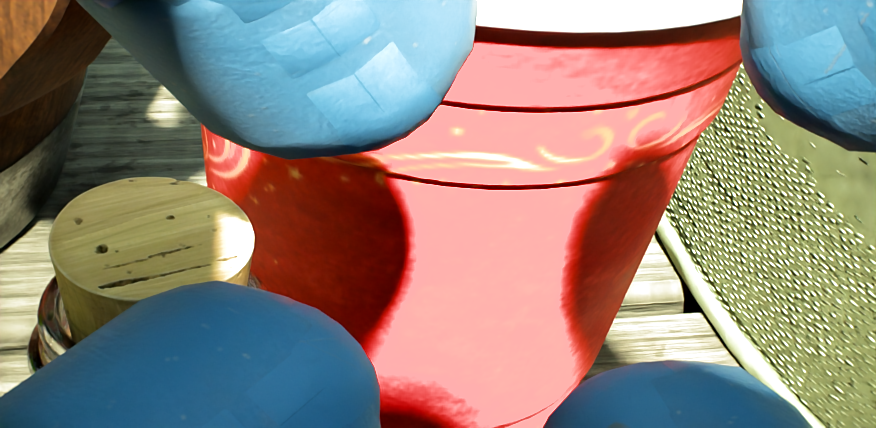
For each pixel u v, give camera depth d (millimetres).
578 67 125
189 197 102
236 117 76
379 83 75
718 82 144
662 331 242
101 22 71
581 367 181
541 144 135
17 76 178
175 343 77
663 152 146
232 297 82
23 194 232
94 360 76
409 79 76
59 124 232
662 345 239
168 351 76
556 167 138
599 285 163
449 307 155
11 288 232
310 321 82
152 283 94
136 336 78
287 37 69
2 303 228
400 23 73
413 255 148
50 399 73
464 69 125
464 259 149
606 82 128
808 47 81
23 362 217
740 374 86
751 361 233
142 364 76
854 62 78
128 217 99
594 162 140
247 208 157
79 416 72
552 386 177
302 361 79
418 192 141
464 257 148
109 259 95
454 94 128
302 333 81
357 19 71
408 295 154
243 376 76
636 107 136
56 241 96
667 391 82
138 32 69
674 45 127
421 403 170
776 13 82
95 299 93
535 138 134
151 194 102
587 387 85
